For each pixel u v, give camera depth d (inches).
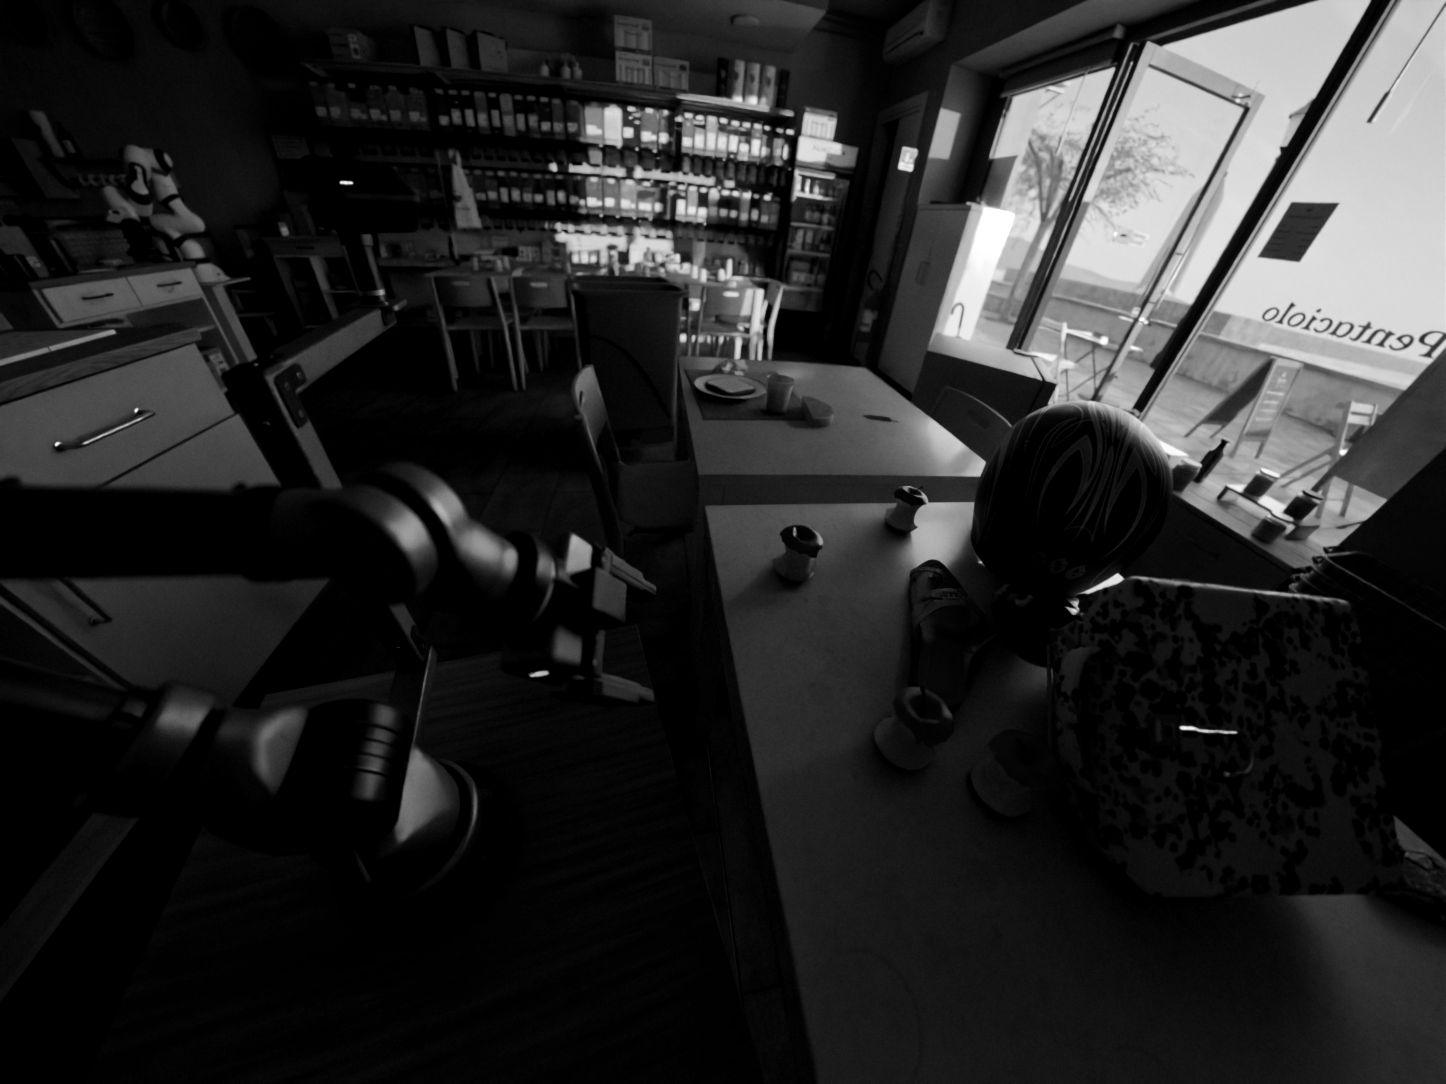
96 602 26.27
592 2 113.51
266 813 9.14
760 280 166.54
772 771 14.81
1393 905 11.80
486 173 131.58
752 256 177.36
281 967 12.73
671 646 53.94
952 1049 9.20
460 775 15.70
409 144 133.10
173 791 8.14
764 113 137.60
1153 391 80.46
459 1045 12.06
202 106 116.06
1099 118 85.04
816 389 49.91
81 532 5.30
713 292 111.10
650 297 70.40
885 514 28.51
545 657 9.73
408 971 13.30
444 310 155.07
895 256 145.58
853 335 185.37
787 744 15.69
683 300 115.39
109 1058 10.23
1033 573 22.41
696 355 121.50
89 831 26.03
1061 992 10.14
